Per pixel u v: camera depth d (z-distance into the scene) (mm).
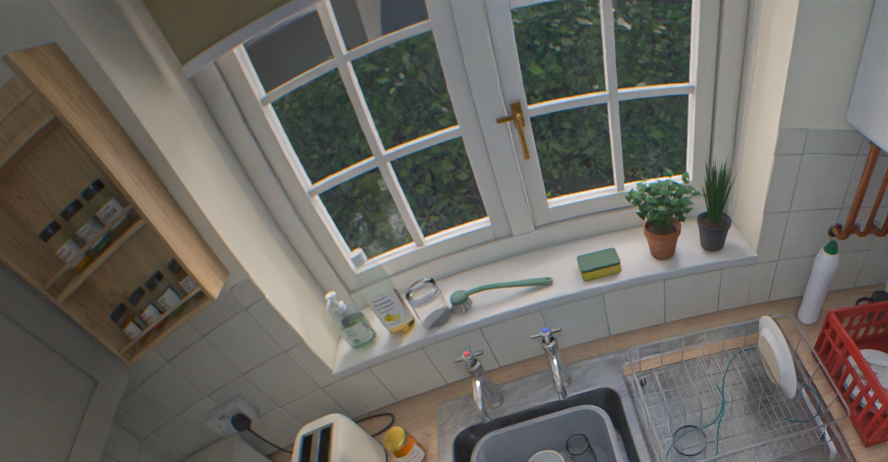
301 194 577
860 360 879
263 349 654
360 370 849
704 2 547
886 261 1144
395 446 822
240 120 359
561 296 900
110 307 319
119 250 273
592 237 996
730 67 689
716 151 882
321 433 740
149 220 257
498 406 986
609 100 712
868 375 868
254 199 498
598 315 1012
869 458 960
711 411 980
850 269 1137
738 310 1149
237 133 375
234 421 696
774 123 694
